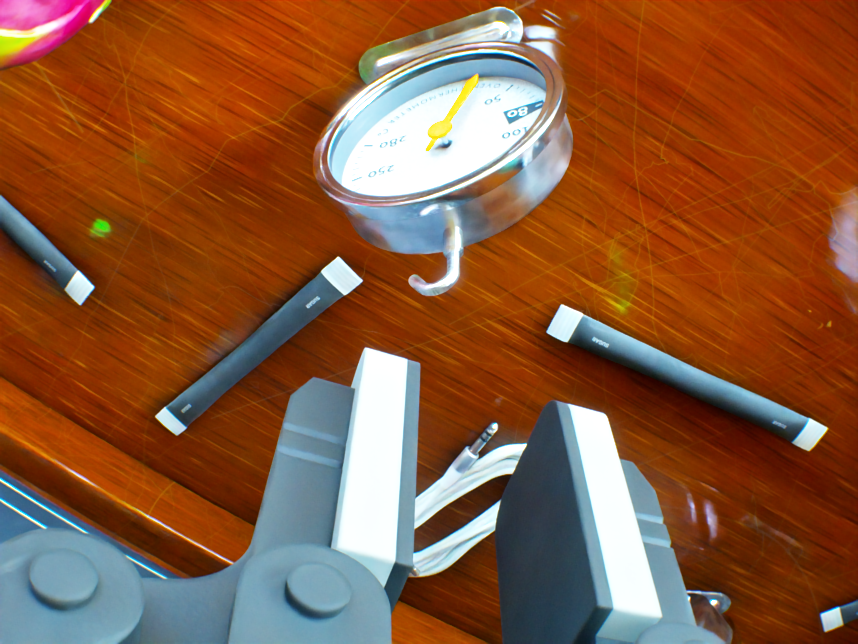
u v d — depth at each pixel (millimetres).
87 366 336
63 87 283
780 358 290
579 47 254
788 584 336
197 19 266
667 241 278
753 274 278
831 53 242
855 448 302
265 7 262
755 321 285
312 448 87
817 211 265
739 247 275
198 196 295
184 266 308
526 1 250
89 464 335
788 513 319
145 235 304
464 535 337
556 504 93
